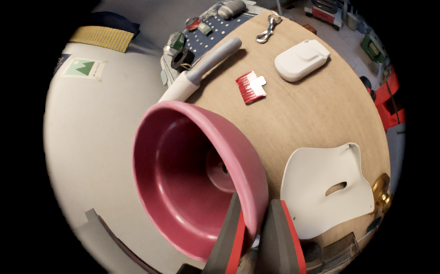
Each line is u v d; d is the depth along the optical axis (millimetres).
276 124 147
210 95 201
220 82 191
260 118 158
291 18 684
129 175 171
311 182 115
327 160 106
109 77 219
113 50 262
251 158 54
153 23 527
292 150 136
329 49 94
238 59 175
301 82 128
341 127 99
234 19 246
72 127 74
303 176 116
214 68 199
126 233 85
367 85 231
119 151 178
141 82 361
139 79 359
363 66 339
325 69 106
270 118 152
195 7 575
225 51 155
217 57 162
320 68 110
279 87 145
